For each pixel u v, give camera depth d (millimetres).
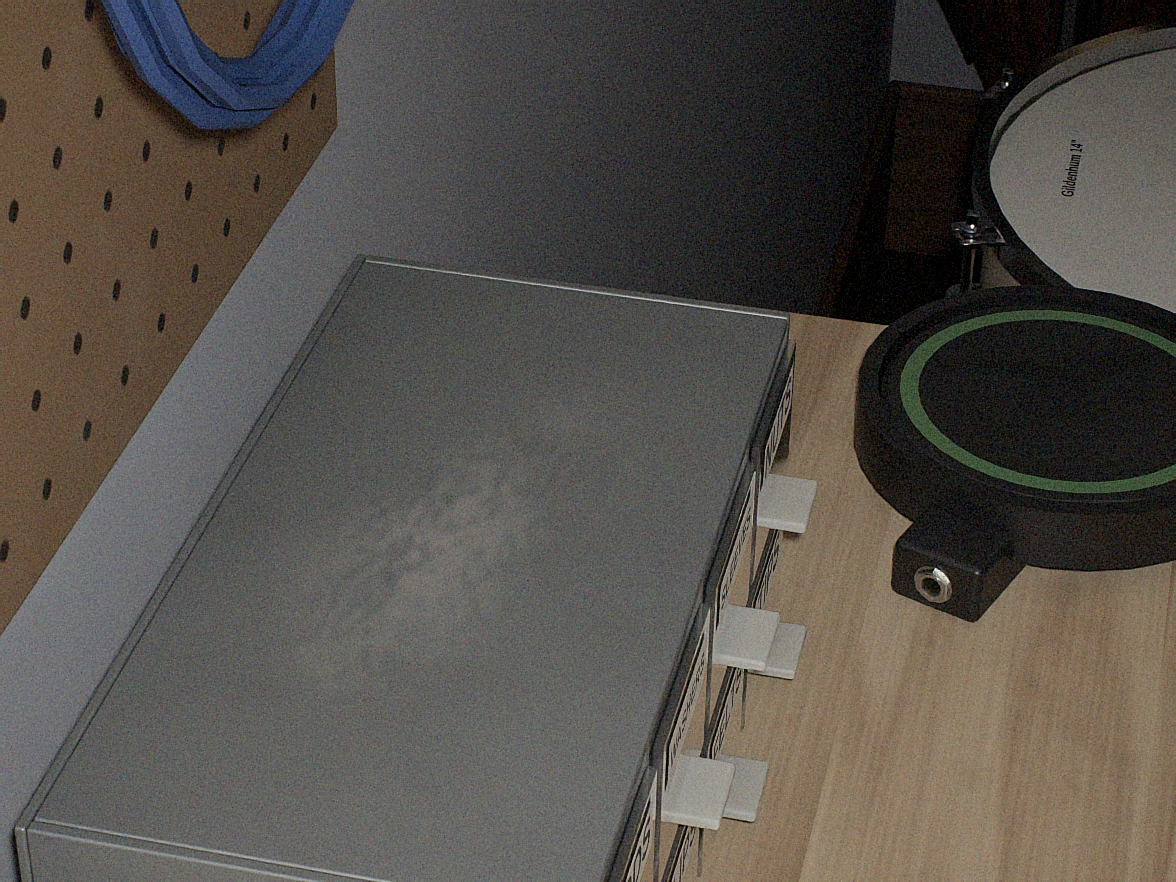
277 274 847
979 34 2362
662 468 758
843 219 2471
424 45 977
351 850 631
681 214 1584
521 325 817
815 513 938
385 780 651
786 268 2109
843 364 1015
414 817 640
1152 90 1388
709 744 833
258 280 829
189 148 717
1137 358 954
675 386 791
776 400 840
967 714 852
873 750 837
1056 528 879
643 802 676
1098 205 1291
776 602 897
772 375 836
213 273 750
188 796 645
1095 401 932
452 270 843
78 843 633
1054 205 1290
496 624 700
